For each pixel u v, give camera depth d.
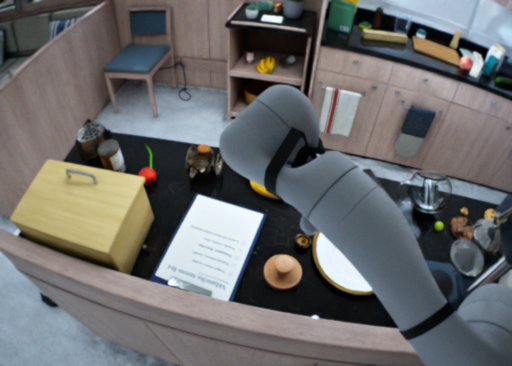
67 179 0.818
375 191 0.291
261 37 2.429
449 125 2.052
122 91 2.854
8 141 1.597
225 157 0.332
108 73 2.320
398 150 2.245
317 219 0.303
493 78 1.822
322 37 1.806
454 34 1.947
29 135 1.796
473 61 1.737
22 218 0.725
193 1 2.249
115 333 1.205
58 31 2.234
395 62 1.804
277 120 0.314
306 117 0.320
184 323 0.771
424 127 2.044
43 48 1.691
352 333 0.678
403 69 1.826
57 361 1.399
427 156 2.307
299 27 1.965
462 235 1.001
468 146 2.142
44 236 0.729
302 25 1.992
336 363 0.822
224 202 1.021
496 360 0.213
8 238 0.729
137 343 1.248
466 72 1.789
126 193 0.805
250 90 2.649
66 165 0.849
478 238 0.660
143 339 1.121
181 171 1.090
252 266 0.903
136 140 1.170
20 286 1.622
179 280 0.846
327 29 1.894
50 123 1.999
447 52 1.900
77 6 2.254
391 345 0.662
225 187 1.062
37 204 0.758
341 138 2.352
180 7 2.300
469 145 2.133
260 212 1.009
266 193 1.027
